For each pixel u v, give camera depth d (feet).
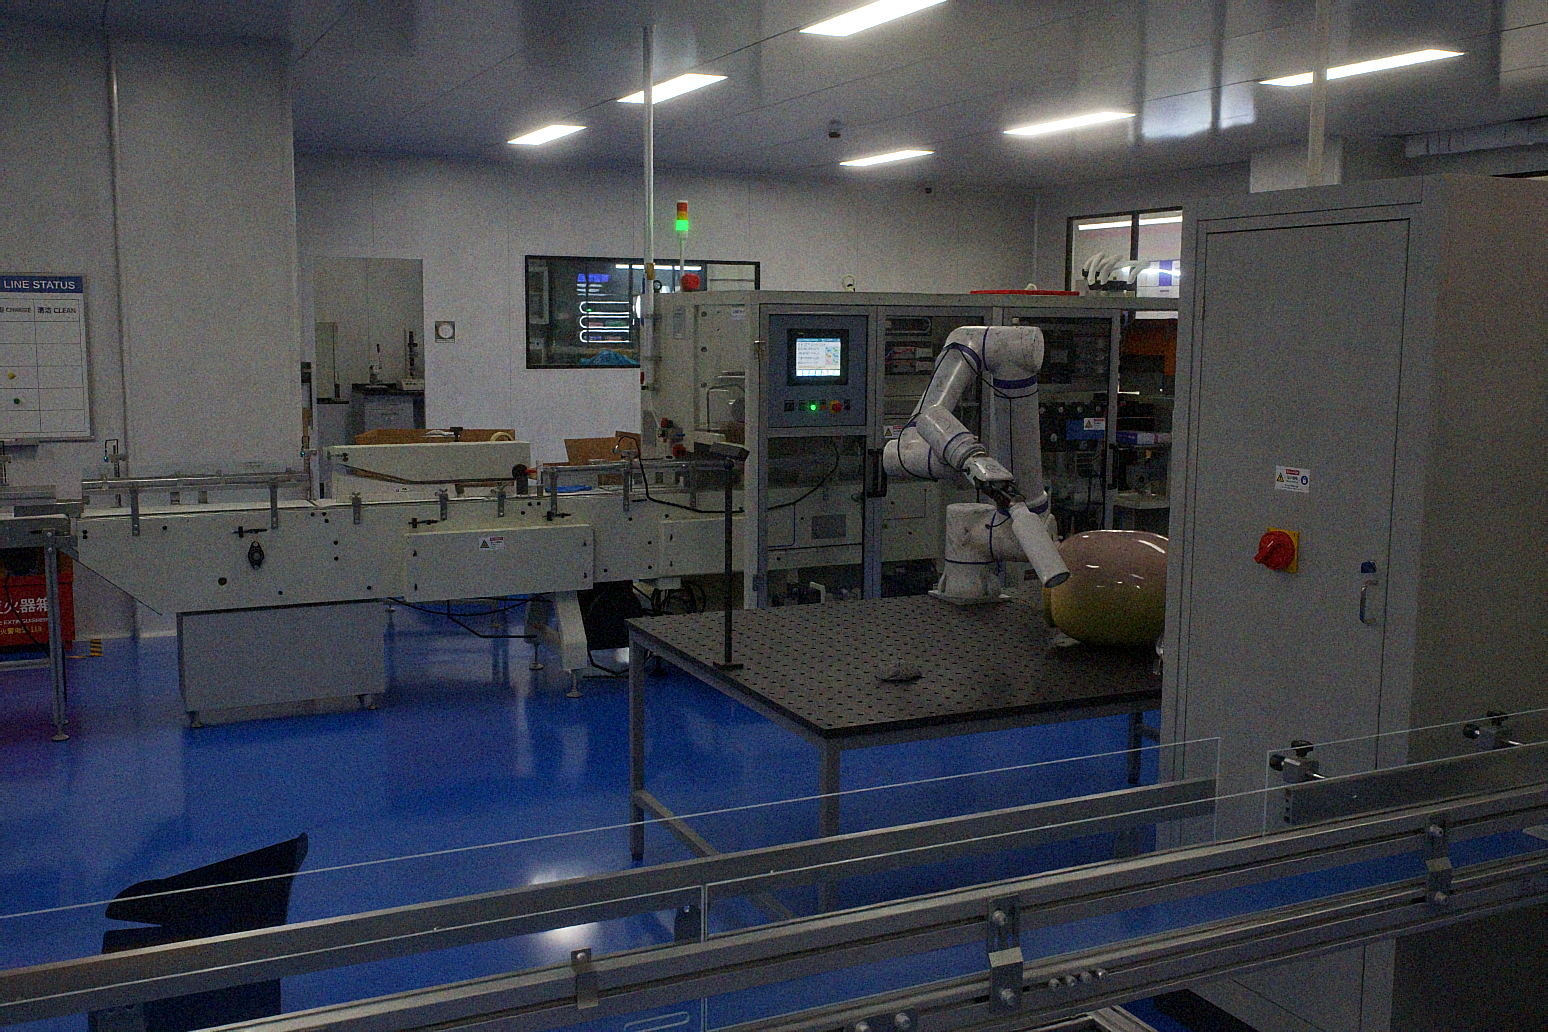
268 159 24.496
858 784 16.994
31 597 23.130
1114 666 12.501
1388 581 9.232
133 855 14.562
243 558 19.014
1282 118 32.218
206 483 19.108
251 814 15.793
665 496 21.462
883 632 13.797
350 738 18.685
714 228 44.954
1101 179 46.049
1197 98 29.485
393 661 22.907
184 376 24.327
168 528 18.579
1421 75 26.578
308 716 19.701
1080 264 60.124
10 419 23.404
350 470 51.702
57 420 23.697
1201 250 10.586
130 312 23.862
